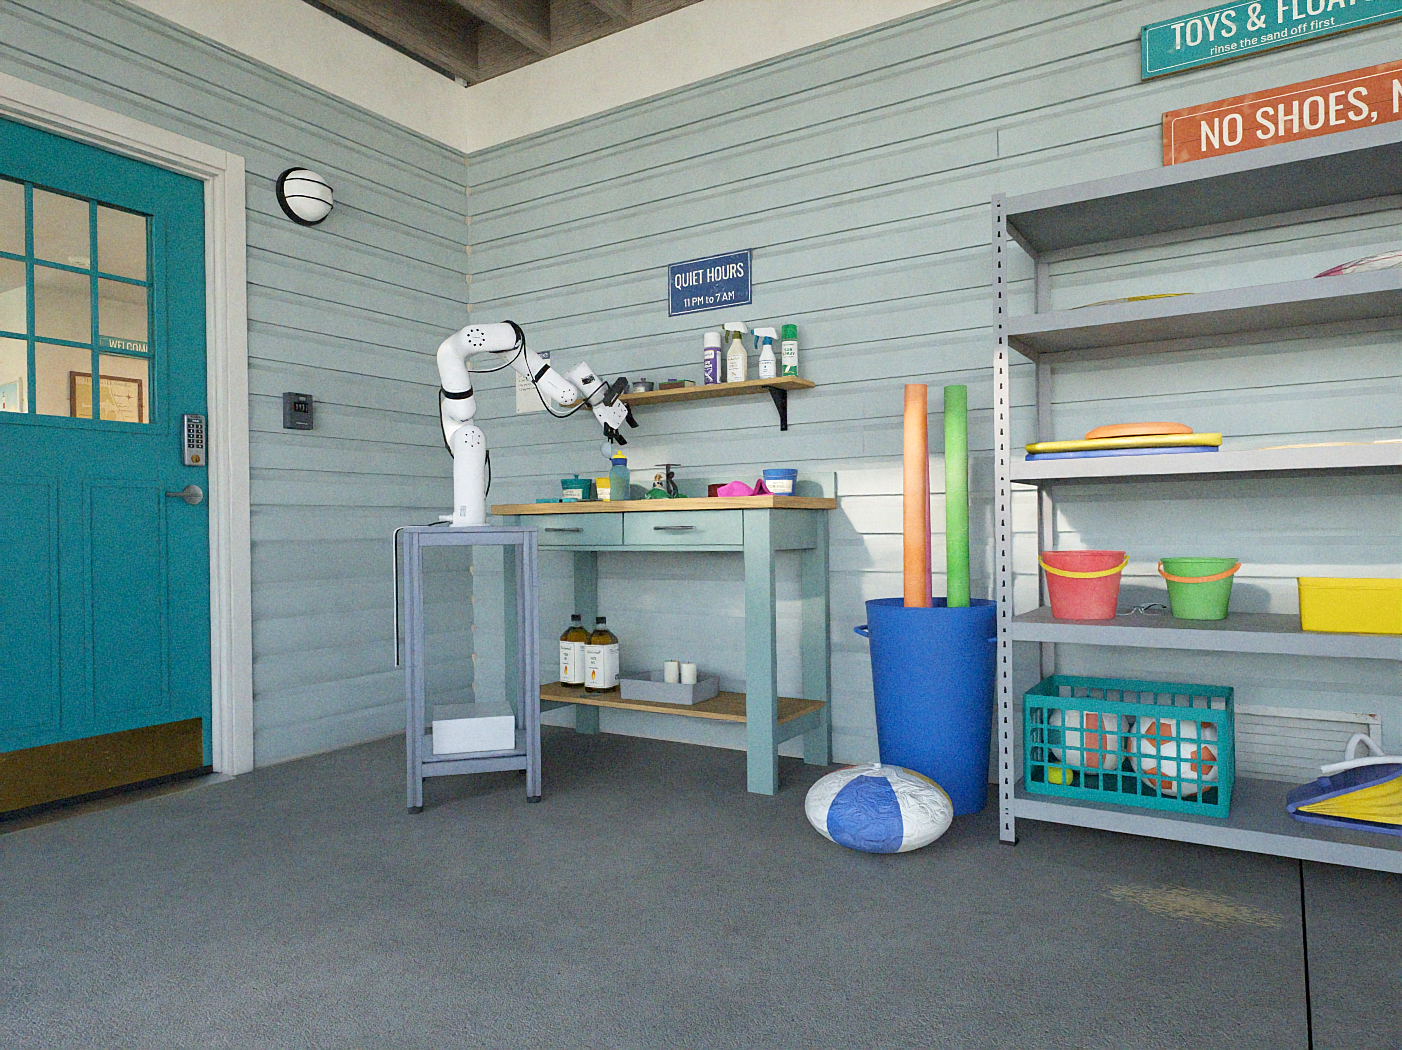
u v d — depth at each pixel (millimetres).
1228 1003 1545
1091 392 2703
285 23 3276
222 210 3098
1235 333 2480
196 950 1796
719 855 2278
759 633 2799
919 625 2533
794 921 1890
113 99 2813
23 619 2659
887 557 3038
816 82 3157
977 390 2878
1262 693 2484
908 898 1999
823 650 3116
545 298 3812
